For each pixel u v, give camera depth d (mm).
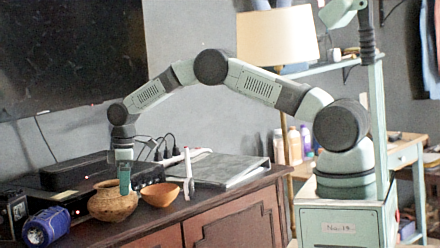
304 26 2344
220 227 1950
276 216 2134
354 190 1404
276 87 1493
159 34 2665
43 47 2194
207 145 2896
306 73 3040
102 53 2365
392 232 1424
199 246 1893
